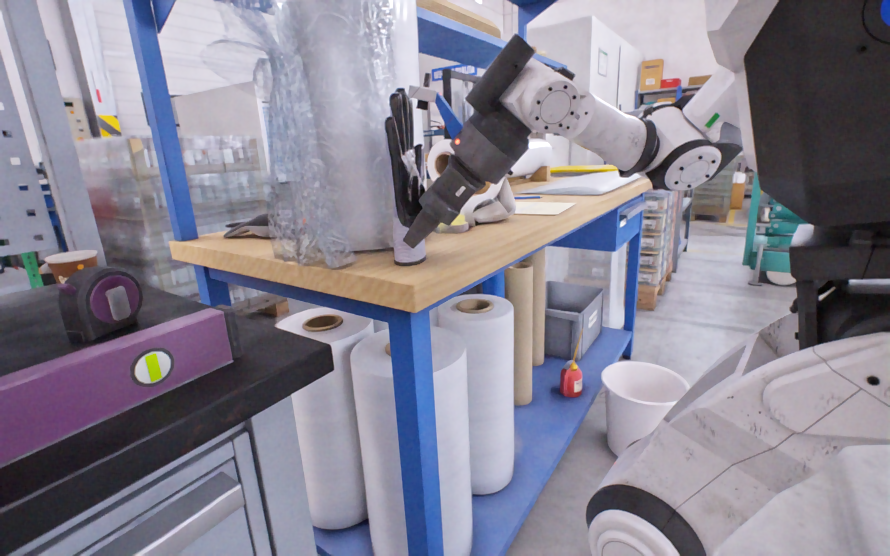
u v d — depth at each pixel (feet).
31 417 0.904
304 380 1.297
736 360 1.642
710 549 1.566
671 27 26.209
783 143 1.066
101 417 1.011
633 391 5.238
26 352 1.414
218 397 1.093
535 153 6.205
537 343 5.788
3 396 0.864
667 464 1.603
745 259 10.421
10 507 0.775
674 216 10.051
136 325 1.607
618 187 5.114
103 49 12.361
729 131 1.907
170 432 0.990
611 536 1.655
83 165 8.186
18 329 1.622
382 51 2.096
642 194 6.244
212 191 8.149
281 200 17.505
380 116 2.157
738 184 20.770
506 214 3.052
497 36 4.872
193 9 14.374
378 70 2.105
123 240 8.015
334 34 2.019
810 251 1.151
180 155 2.834
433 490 2.266
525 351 4.820
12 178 2.021
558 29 19.257
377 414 2.620
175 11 13.942
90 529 0.989
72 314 1.454
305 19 2.028
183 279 7.831
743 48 1.079
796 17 0.933
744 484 1.436
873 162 0.947
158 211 7.348
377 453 2.719
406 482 2.243
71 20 11.546
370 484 2.873
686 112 2.029
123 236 7.969
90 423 0.994
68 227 2.172
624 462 1.878
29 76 1.989
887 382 1.045
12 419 0.879
